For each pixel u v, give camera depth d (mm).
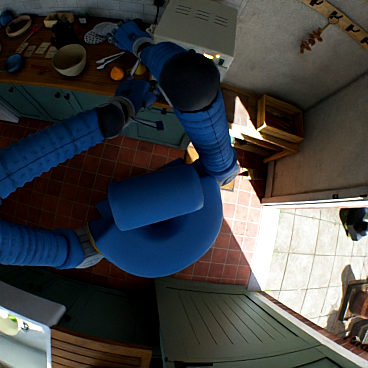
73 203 1618
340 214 2147
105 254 541
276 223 1932
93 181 1677
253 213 1902
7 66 781
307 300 1892
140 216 391
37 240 383
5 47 812
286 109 1470
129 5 859
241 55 1137
